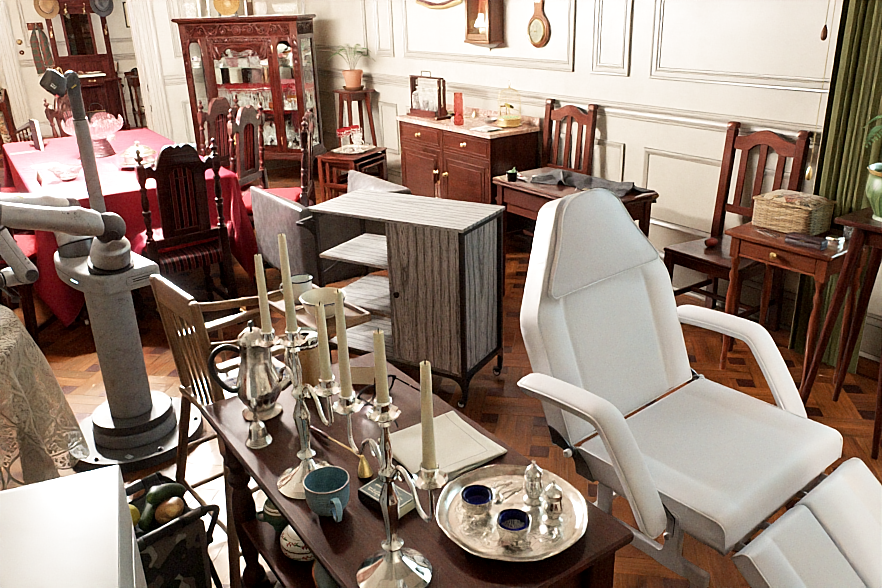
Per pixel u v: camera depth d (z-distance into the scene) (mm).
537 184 4130
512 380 3583
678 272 4538
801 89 3651
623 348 2194
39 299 4785
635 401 2206
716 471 1883
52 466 2402
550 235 2065
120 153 5057
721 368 3617
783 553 1729
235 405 1923
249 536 1954
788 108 3746
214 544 2562
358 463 1665
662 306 2305
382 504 1265
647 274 2289
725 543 1709
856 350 3461
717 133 4113
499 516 1407
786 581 1670
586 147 4815
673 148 4378
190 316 2091
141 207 4215
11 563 1228
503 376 3623
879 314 3613
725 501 1766
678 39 4177
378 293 3600
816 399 3330
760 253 3289
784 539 1749
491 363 3755
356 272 4144
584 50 4767
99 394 3583
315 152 7275
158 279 2234
